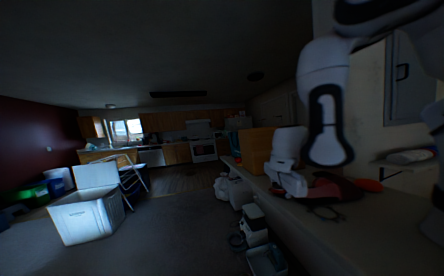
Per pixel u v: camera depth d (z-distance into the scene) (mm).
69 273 954
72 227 1190
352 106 554
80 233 1212
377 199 403
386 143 625
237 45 1403
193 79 2207
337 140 276
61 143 2978
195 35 1202
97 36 1111
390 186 666
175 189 2224
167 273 894
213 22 1075
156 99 3236
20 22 925
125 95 2719
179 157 3722
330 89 280
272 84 2870
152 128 3738
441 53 211
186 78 2140
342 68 294
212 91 2988
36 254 1148
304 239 749
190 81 2282
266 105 3421
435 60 220
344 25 261
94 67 1577
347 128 561
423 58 235
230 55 1582
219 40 1298
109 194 1342
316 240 299
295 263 856
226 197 1674
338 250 258
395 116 605
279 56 1709
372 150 609
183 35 1188
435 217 263
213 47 1400
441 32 205
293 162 395
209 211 1536
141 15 955
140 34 1132
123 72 1760
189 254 1018
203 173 2930
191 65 1737
